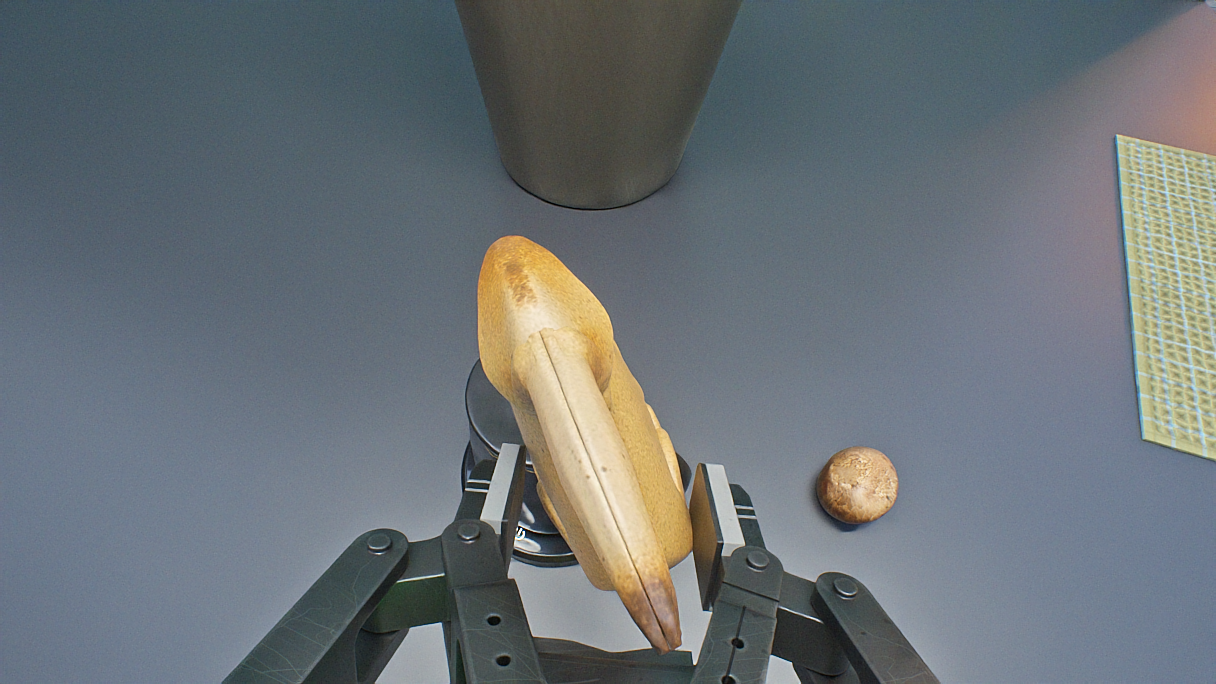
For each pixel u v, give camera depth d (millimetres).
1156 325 495
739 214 553
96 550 393
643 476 169
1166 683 364
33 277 503
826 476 405
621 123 469
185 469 421
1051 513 416
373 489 416
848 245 536
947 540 406
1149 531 411
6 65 643
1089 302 509
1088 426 450
